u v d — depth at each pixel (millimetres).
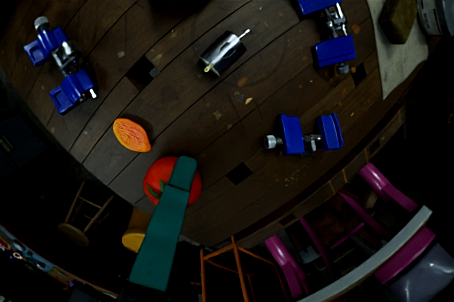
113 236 1338
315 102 162
